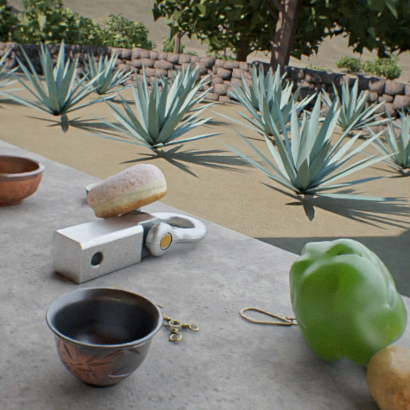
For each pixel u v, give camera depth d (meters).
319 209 4.023
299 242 3.238
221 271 0.506
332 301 0.332
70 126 5.980
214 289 0.466
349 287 0.331
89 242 0.436
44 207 0.612
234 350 0.375
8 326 0.363
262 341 0.392
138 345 0.295
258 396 0.327
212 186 4.250
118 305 0.343
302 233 3.414
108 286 0.444
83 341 0.336
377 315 0.336
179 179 4.323
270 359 0.370
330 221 3.757
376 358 0.323
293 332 0.411
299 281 0.352
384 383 0.302
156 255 0.507
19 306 0.391
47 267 0.462
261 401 0.323
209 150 5.695
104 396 0.307
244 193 4.175
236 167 5.056
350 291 0.331
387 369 0.306
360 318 0.332
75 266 0.437
